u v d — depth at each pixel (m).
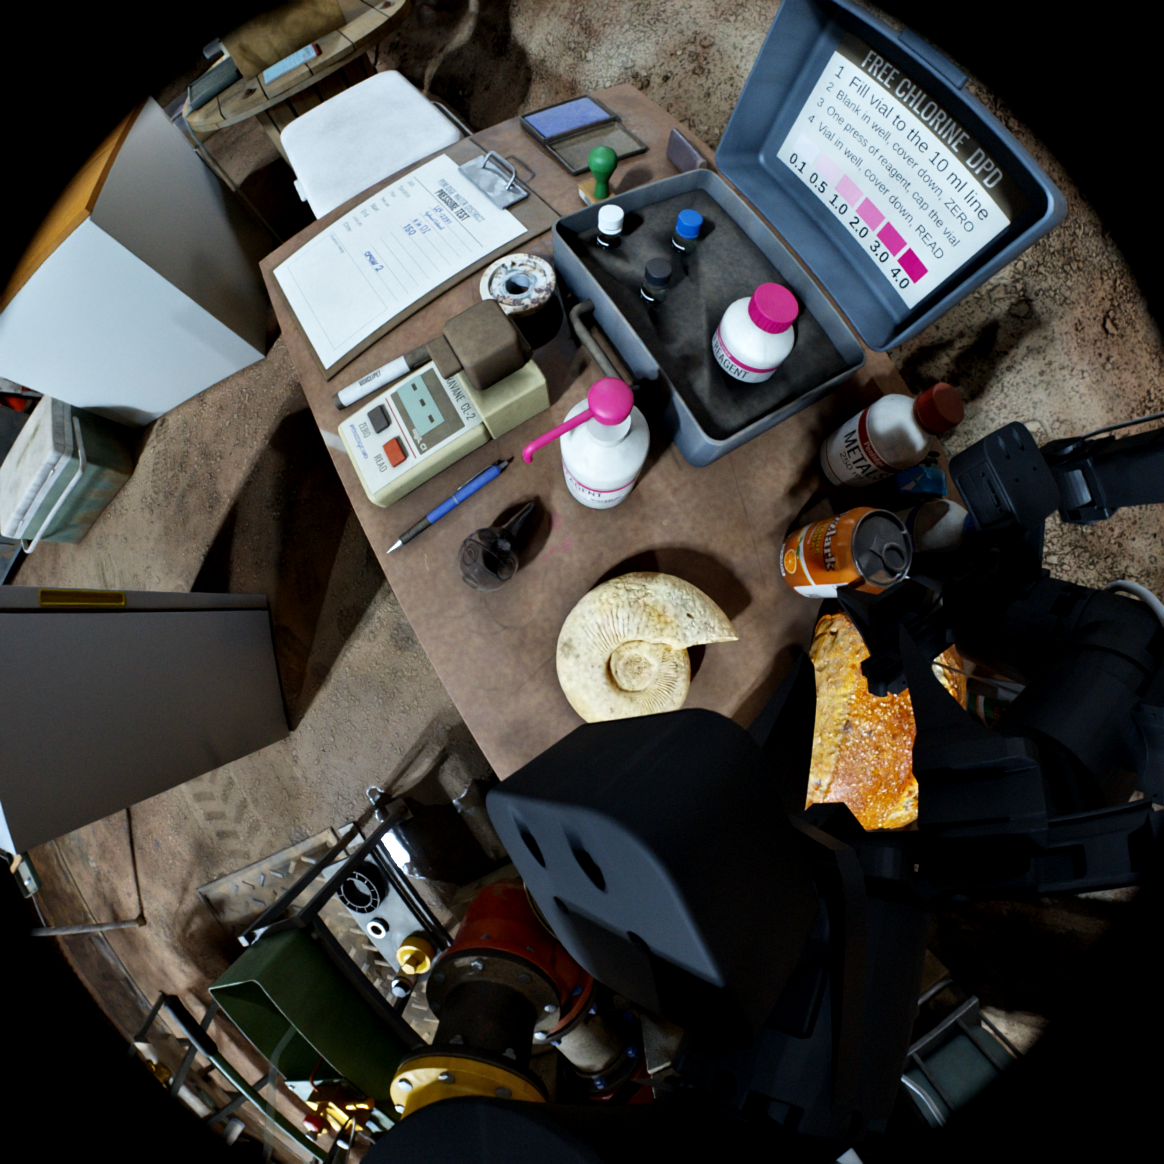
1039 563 0.134
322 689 1.133
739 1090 0.050
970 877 0.065
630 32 0.635
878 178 0.235
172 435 1.181
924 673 0.107
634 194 0.319
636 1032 0.845
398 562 0.369
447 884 1.104
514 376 0.319
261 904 1.104
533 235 0.374
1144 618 0.083
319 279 0.377
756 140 0.292
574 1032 0.764
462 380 0.321
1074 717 0.083
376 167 0.411
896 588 0.194
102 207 0.444
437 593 0.367
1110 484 0.197
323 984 0.553
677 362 0.331
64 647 0.474
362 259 0.377
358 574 1.142
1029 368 0.487
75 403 0.869
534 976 0.654
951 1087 0.465
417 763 1.120
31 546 0.916
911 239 0.248
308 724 1.131
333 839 1.109
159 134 0.535
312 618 1.142
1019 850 0.054
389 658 1.132
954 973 0.996
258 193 1.220
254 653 1.036
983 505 0.143
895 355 0.700
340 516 1.149
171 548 1.165
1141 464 0.159
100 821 1.138
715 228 0.336
